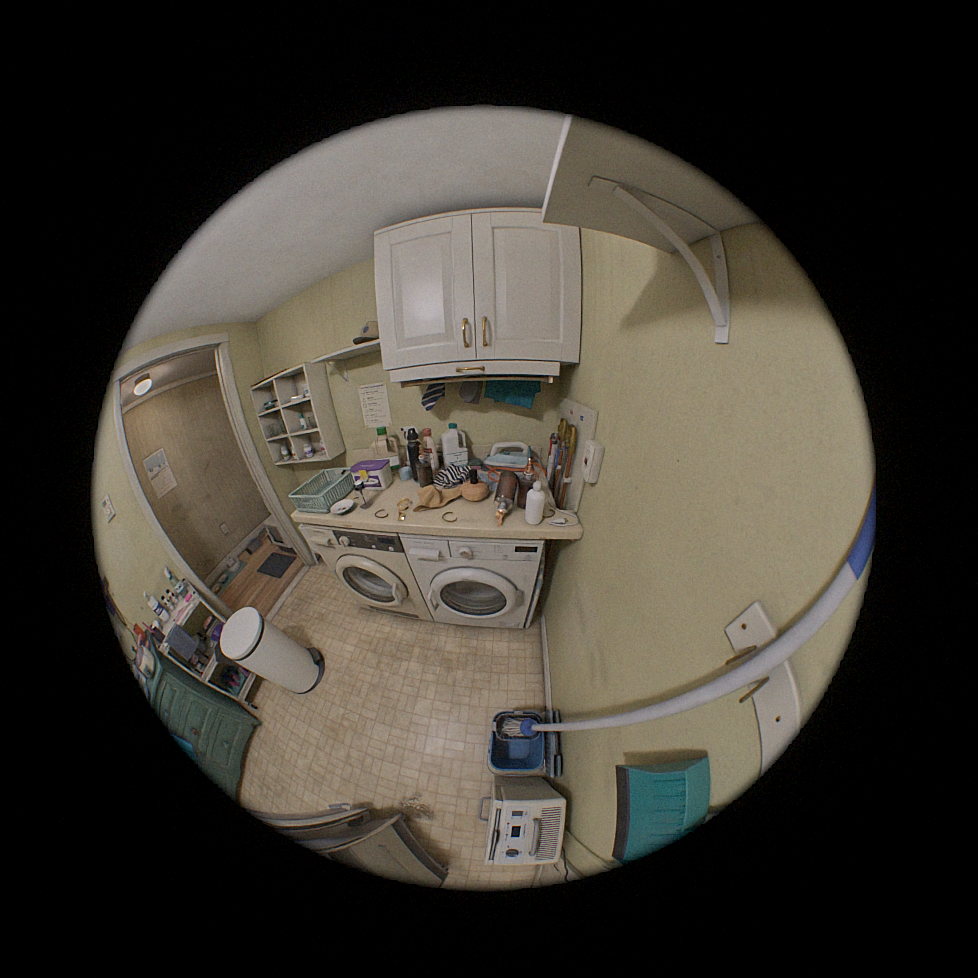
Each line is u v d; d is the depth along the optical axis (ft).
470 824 0.918
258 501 6.497
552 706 2.440
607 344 1.505
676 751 0.363
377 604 4.090
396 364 2.421
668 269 0.549
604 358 1.612
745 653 0.276
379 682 3.000
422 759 1.896
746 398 0.417
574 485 2.568
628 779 0.402
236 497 5.398
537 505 2.274
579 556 2.398
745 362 0.372
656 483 1.082
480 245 1.527
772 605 0.283
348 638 3.699
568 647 2.349
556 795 0.890
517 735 1.867
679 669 0.638
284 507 4.496
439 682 3.121
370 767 1.603
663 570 0.961
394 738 2.148
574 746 1.369
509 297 1.893
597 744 1.026
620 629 1.299
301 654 2.665
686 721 0.431
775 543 0.325
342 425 4.007
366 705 2.574
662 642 0.831
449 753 2.029
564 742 1.630
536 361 2.282
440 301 1.963
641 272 0.768
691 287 0.474
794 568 0.228
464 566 2.999
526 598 3.307
